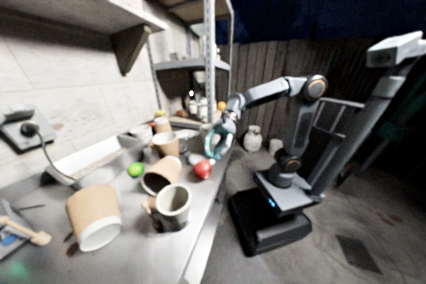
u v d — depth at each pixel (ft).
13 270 0.582
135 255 0.693
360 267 2.268
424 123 4.163
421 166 3.816
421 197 3.611
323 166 1.908
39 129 0.987
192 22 3.112
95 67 1.510
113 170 1.261
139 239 0.776
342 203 3.686
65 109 1.302
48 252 0.673
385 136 3.928
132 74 2.066
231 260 2.598
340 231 2.956
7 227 0.626
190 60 2.048
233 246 2.856
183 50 3.352
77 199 0.726
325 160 1.856
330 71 4.630
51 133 1.123
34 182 1.105
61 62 1.190
